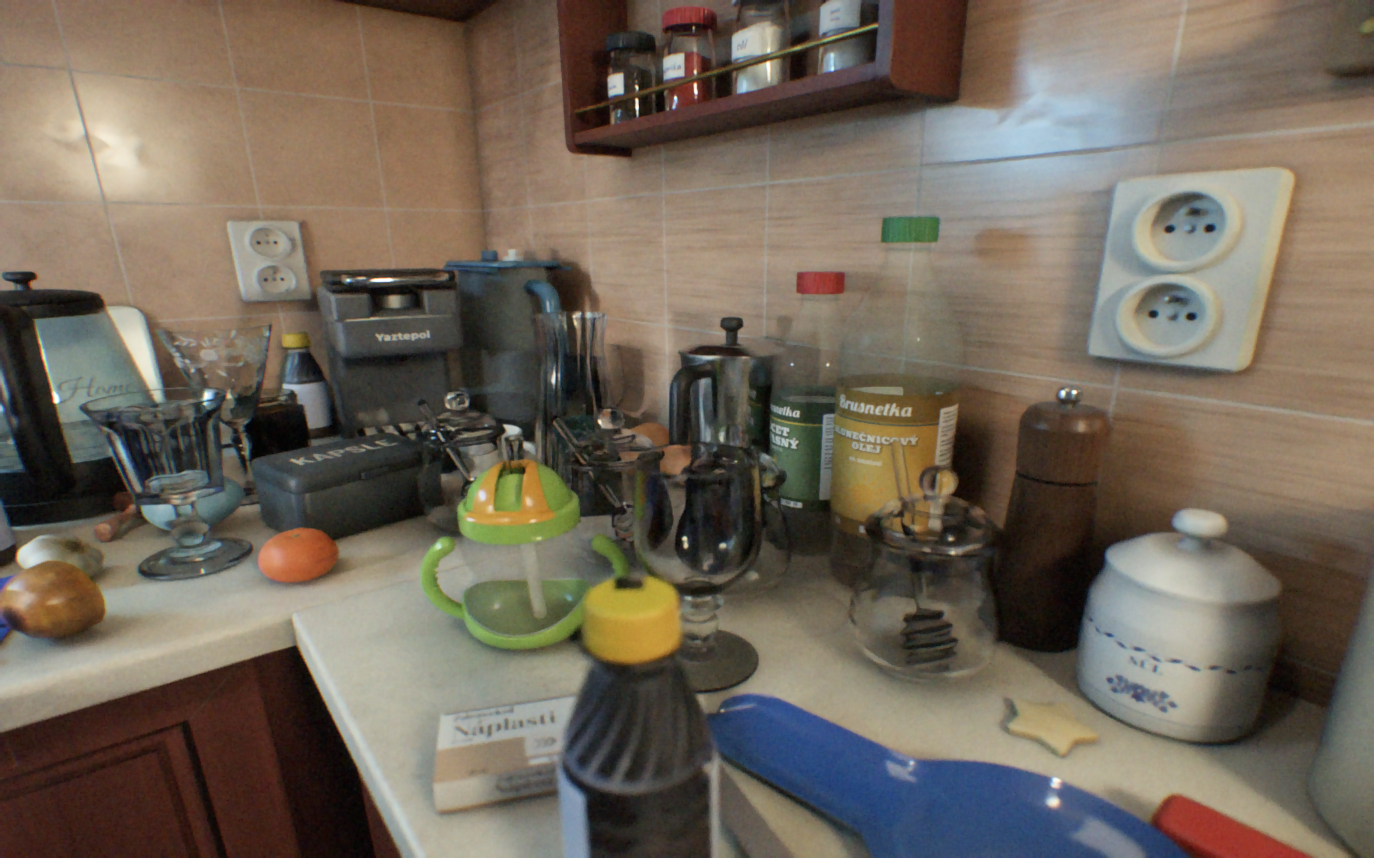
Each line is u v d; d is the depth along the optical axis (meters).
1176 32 0.379
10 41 0.755
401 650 0.449
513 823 0.314
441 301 0.755
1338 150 0.340
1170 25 0.381
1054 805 0.300
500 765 0.323
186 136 0.861
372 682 0.416
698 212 0.708
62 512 0.662
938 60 0.457
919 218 0.445
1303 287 0.361
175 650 0.459
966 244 0.496
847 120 0.551
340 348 0.724
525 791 0.325
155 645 0.457
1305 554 0.383
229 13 0.856
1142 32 0.391
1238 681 0.344
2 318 0.585
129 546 0.609
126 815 0.496
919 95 0.461
